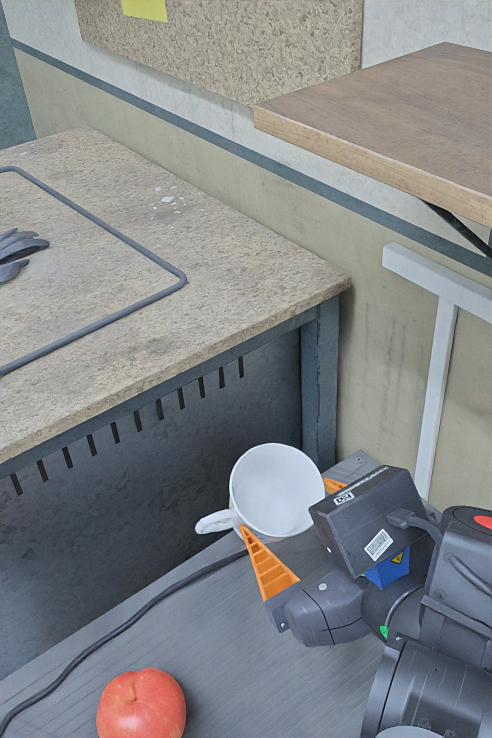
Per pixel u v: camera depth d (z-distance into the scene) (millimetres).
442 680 348
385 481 456
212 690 723
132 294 821
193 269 855
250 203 958
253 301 793
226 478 977
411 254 731
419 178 408
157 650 761
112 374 708
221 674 735
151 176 1075
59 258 897
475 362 735
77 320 786
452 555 389
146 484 881
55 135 1235
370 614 475
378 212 758
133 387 698
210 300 800
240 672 735
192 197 1010
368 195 760
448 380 781
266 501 706
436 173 400
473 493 830
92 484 822
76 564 874
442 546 391
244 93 837
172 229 939
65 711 717
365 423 957
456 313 721
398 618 447
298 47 728
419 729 325
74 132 1241
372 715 350
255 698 714
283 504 701
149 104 1072
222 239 909
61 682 737
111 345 746
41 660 761
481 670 362
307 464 654
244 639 764
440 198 401
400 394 864
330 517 441
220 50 840
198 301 800
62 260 893
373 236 781
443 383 778
